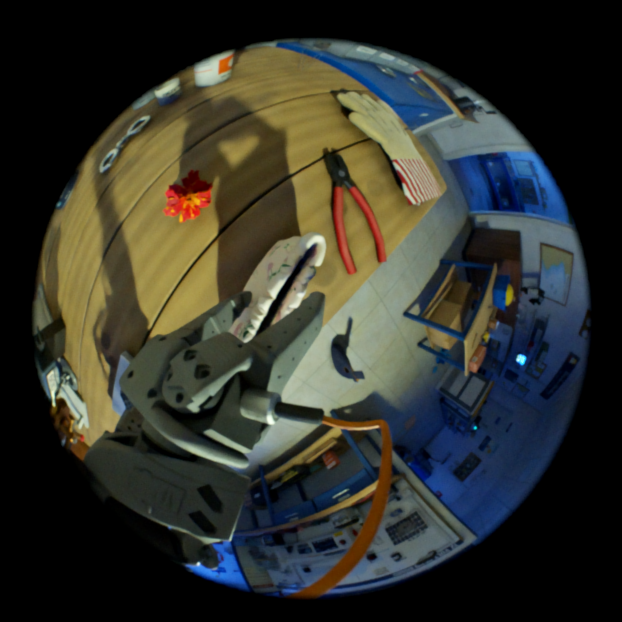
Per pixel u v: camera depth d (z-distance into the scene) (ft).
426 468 10.262
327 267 0.691
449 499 5.859
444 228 4.591
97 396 0.381
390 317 4.629
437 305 4.372
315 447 4.433
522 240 2.855
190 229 0.471
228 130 0.358
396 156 0.525
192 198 0.383
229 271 0.570
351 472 4.462
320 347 4.110
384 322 4.597
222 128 0.343
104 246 0.302
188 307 0.548
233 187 0.476
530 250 2.631
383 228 0.724
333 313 0.760
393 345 5.015
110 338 0.414
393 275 4.266
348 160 0.567
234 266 0.571
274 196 0.538
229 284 0.583
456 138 2.214
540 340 3.577
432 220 4.288
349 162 0.572
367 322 4.381
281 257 0.403
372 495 2.786
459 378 6.592
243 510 4.459
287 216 0.579
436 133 2.723
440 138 2.823
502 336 6.240
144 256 0.422
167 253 0.462
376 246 0.723
